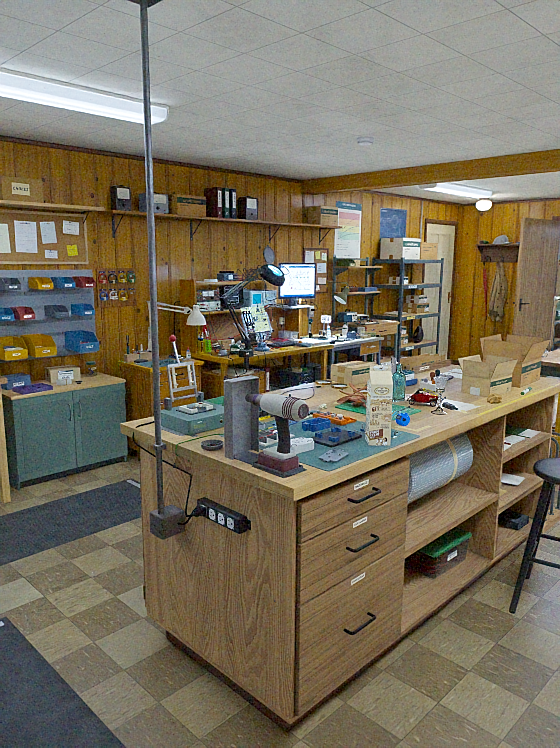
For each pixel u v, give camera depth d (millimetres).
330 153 4408
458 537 2711
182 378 4434
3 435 3607
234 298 4993
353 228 6577
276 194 5675
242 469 1731
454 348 8584
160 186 4752
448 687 2110
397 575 2113
